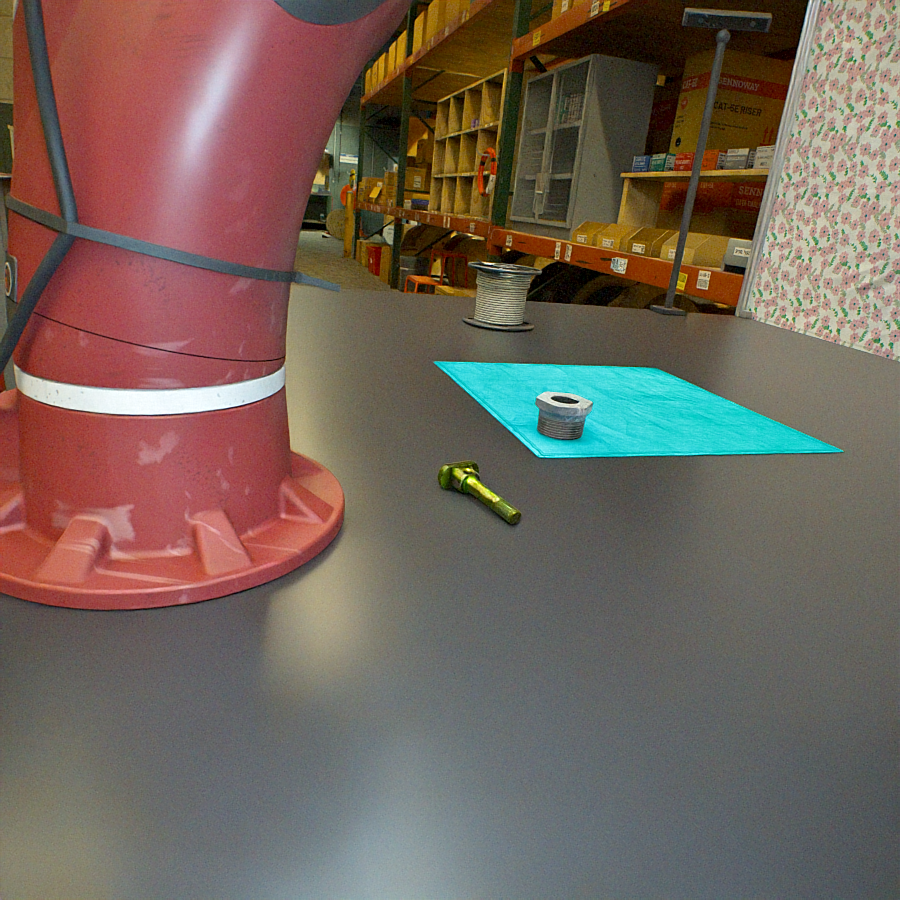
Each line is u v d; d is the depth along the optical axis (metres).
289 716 0.247
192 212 0.275
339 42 0.283
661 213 3.143
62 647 0.269
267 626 0.297
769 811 0.226
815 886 0.201
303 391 0.648
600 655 0.300
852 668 0.309
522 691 0.273
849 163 1.315
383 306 1.204
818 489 0.531
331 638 0.293
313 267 8.244
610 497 0.474
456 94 4.733
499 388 0.729
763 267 1.553
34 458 0.317
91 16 0.256
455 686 0.272
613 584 0.361
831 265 1.360
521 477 0.493
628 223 2.998
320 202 16.546
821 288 1.385
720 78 2.782
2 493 0.338
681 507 0.469
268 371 0.344
